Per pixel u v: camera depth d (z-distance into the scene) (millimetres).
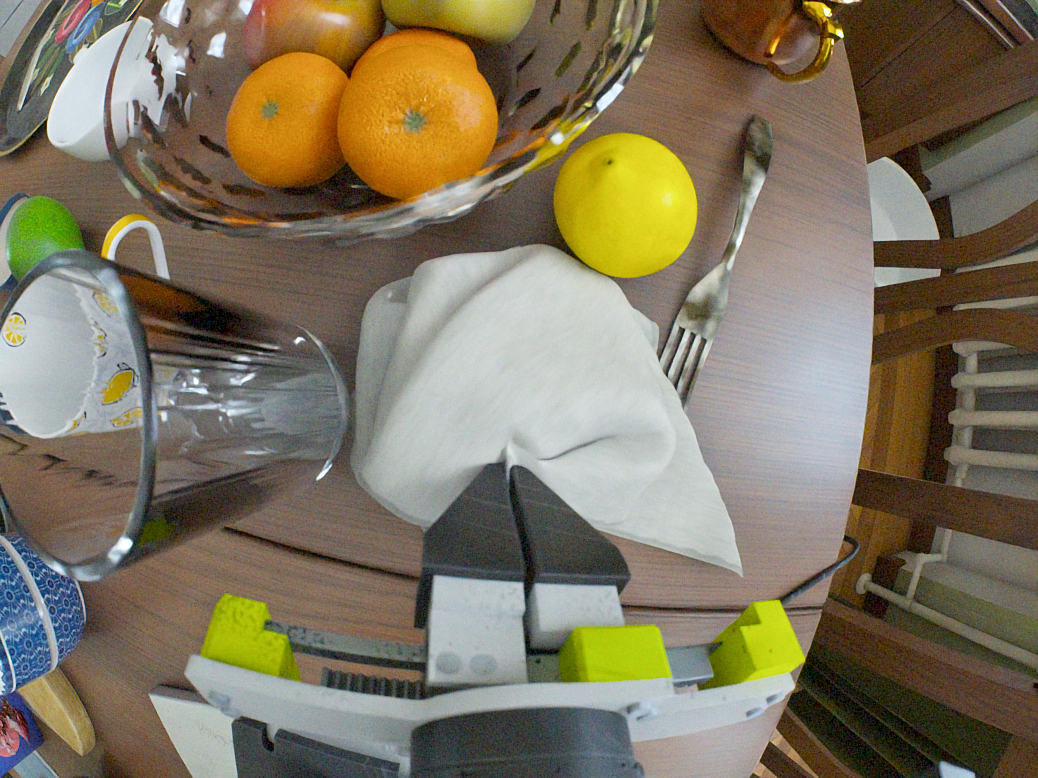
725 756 225
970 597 637
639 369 194
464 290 195
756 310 237
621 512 205
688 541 226
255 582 218
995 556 676
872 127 356
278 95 155
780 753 341
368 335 206
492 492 148
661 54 242
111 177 223
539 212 233
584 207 175
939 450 974
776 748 351
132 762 201
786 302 238
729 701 99
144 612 212
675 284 235
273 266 226
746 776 225
